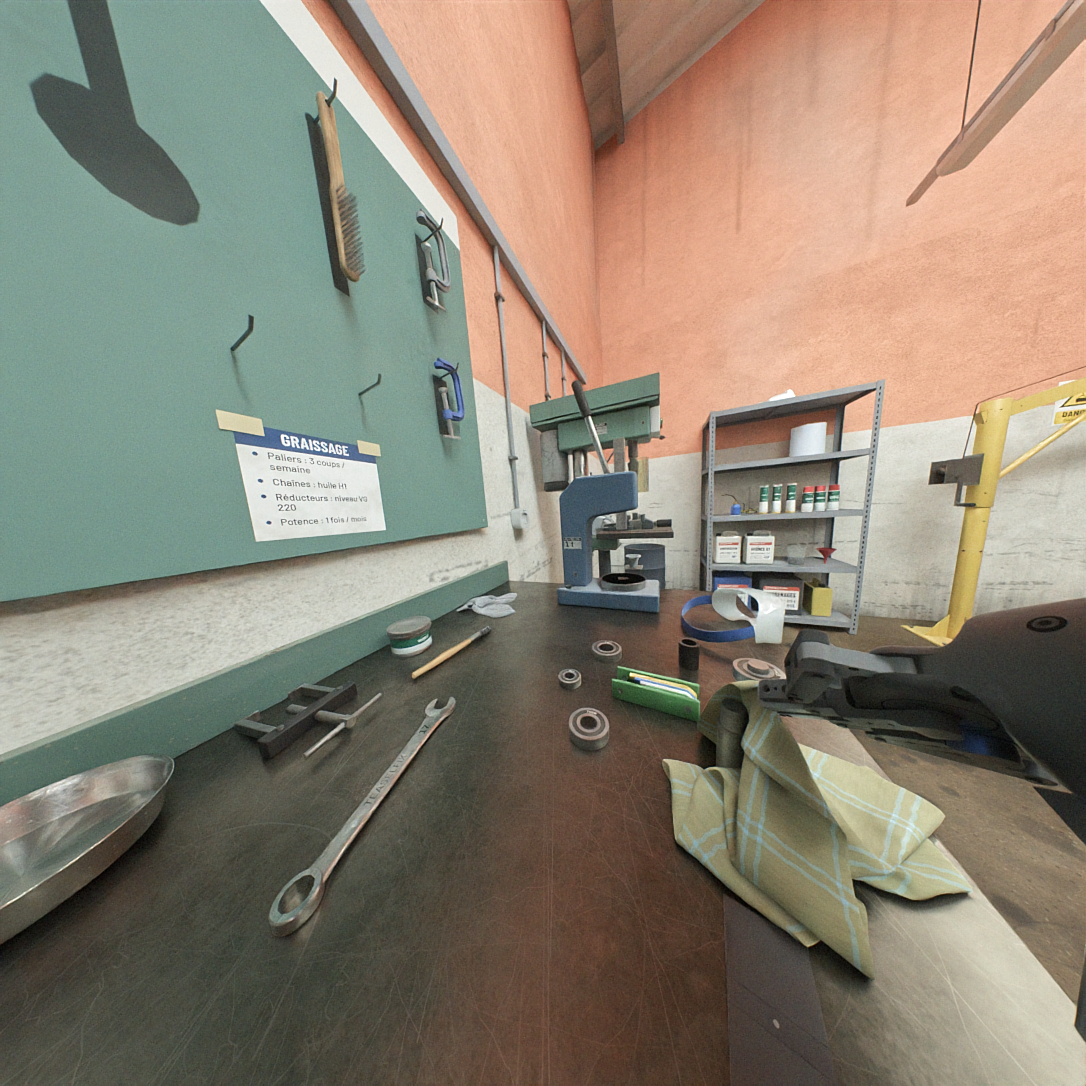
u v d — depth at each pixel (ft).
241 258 1.212
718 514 8.249
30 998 0.511
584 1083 0.400
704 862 0.614
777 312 7.295
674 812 0.725
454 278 2.479
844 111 6.270
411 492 2.037
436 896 0.609
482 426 2.978
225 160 1.169
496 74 3.276
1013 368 5.905
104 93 0.914
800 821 0.615
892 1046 0.411
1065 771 0.289
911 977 0.467
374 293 1.779
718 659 1.416
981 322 5.977
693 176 7.537
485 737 1.030
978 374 6.109
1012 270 5.708
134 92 0.966
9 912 0.556
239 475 1.203
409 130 2.122
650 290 8.389
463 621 2.164
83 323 0.878
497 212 3.280
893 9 5.776
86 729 0.877
